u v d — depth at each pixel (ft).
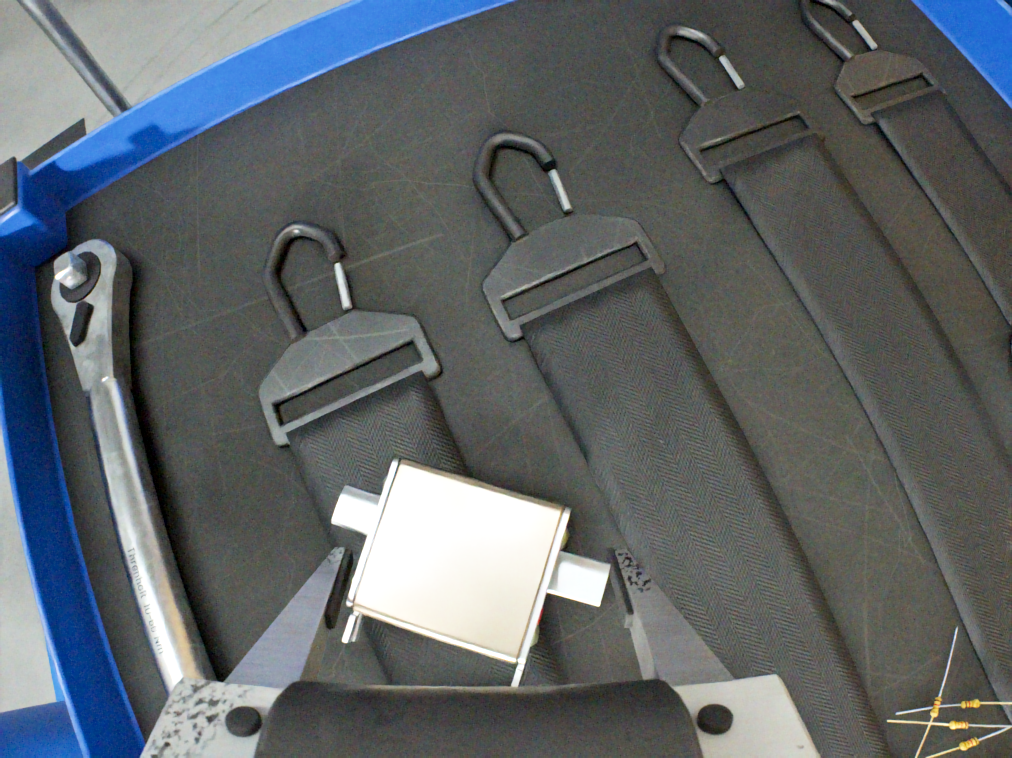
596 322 0.725
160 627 0.606
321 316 0.767
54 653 0.570
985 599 0.598
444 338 0.746
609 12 0.885
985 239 0.729
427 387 0.716
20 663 3.298
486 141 0.802
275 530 0.695
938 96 0.794
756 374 0.706
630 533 0.662
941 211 0.746
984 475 0.640
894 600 0.617
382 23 0.855
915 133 0.780
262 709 0.321
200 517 0.705
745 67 0.839
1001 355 0.686
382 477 0.696
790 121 0.806
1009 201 0.744
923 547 0.630
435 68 0.871
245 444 0.727
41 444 0.718
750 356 0.713
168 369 0.763
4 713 2.022
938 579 0.617
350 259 0.786
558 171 0.802
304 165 0.836
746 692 0.332
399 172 0.819
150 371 0.765
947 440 0.658
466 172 0.811
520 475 0.694
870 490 0.656
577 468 0.692
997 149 0.777
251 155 0.851
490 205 0.778
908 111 0.788
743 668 0.610
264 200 0.825
